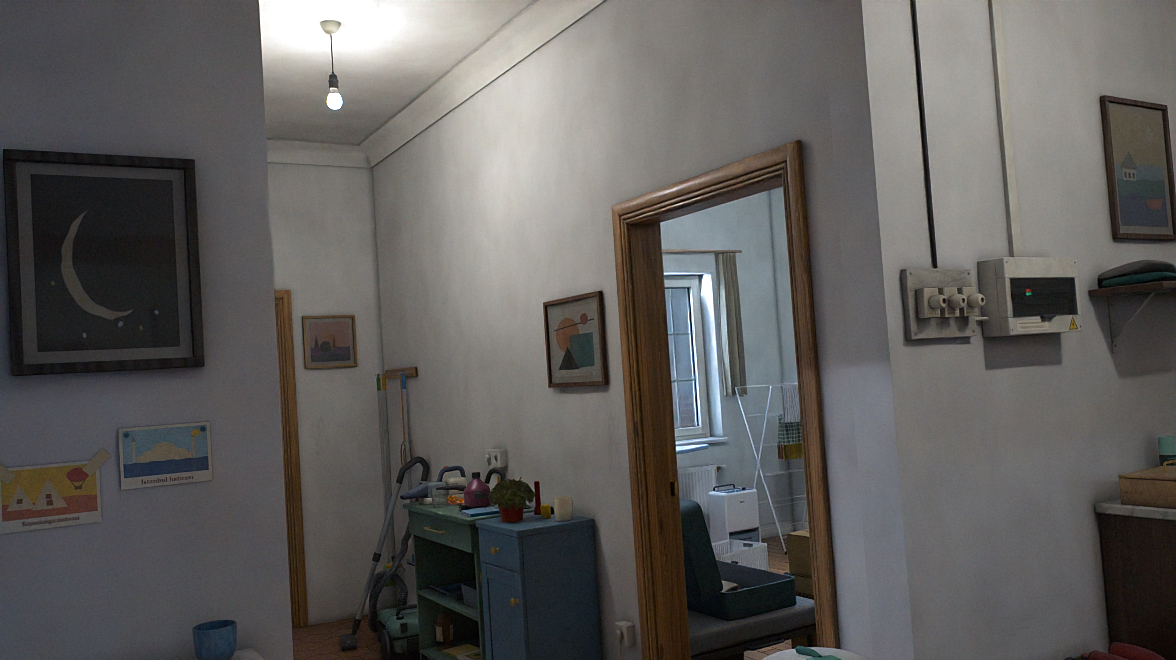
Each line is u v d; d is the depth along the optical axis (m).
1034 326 2.804
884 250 2.633
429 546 4.986
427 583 4.967
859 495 2.728
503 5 4.106
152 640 1.634
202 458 1.693
